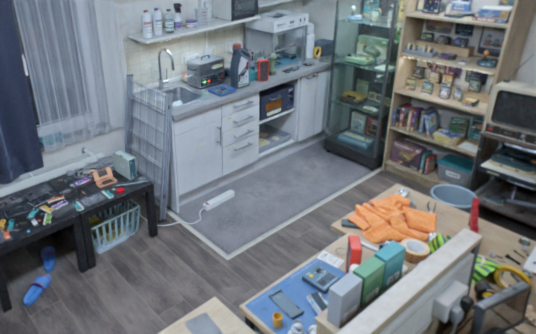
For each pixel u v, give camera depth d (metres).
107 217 3.663
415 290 1.476
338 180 4.057
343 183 4.011
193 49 4.044
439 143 3.700
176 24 3.663
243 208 3.730
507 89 3.088
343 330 1.348
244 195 3.899
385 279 1.551
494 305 1.564
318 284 1.860
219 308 1.839
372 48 4.151
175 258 3.229
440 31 3.733
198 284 2.998
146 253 3.290
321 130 4.602
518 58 3.361
